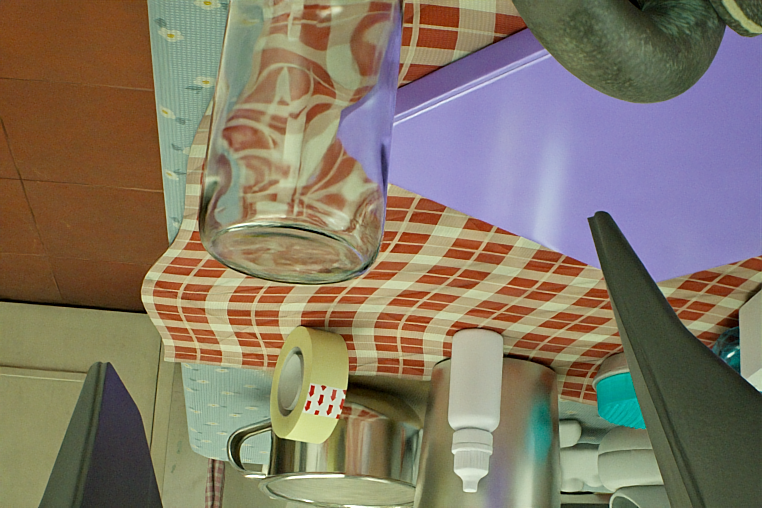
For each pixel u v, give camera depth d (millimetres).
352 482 834
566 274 581
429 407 715
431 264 579
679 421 152
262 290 624
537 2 183
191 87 433
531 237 515
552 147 436
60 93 2307
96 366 195
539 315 637
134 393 3441
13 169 2638
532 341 677
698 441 149
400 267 585
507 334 668
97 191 2734
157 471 3388
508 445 685
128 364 3455
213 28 395
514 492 680
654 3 206
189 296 636
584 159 443
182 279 613
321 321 665
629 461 767
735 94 390
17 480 3353
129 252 3077
